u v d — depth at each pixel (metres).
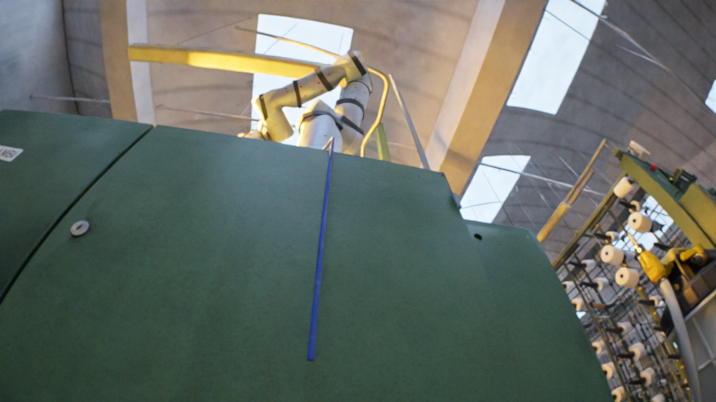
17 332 0.177
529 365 0.390
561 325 0.462
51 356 0.180
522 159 4.975
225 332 0.262
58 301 0.223
